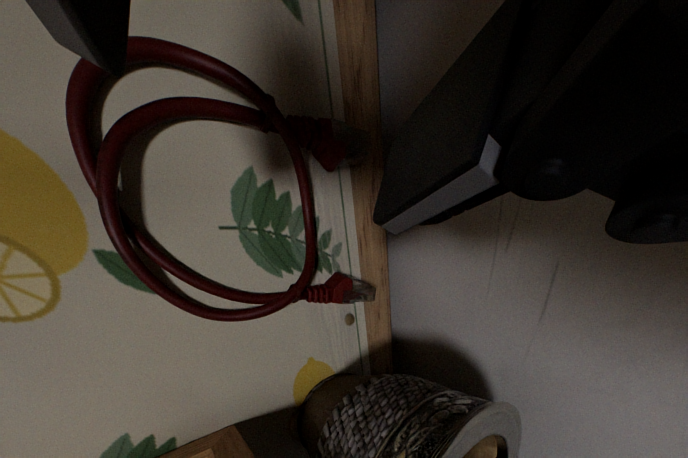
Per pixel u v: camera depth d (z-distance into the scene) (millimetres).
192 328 114
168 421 119
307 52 109
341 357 168
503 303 136
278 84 107
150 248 95
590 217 100
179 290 107
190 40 89
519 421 115
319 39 111
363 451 99
